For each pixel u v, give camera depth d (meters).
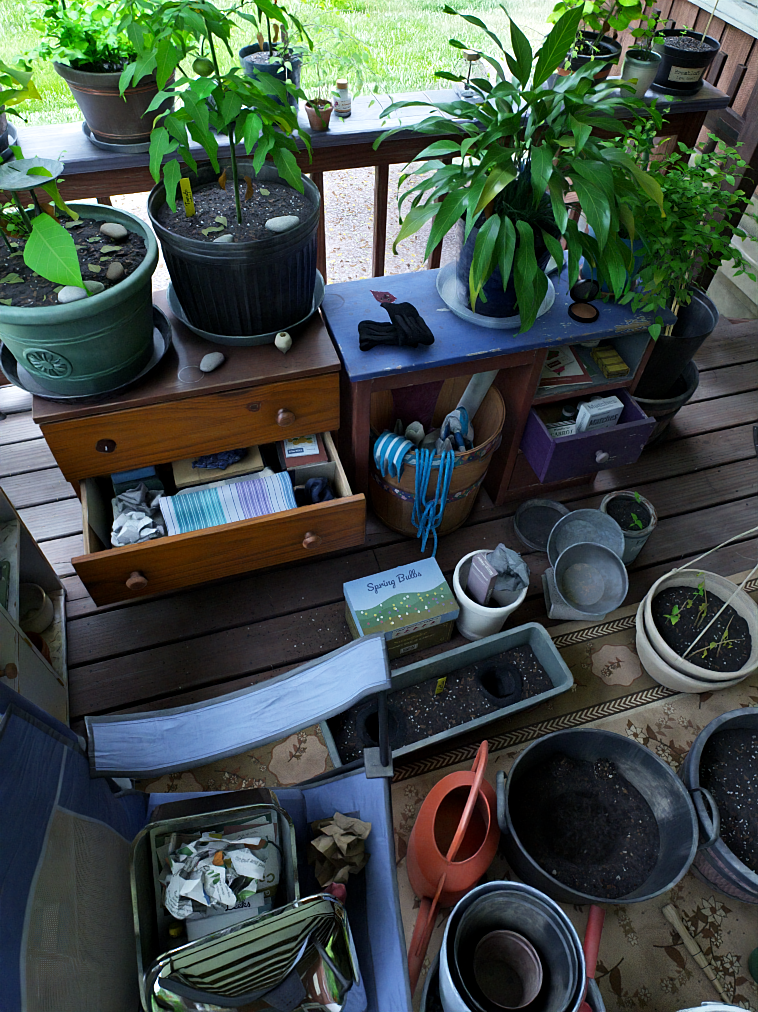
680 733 1.668
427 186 1.428
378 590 1.695
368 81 6.411
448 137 2.043
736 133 2.219
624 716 1.690
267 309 1.460
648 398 2.133
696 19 3.374
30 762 0.841
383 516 2.006
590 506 2.119
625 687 1.739
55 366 1.310
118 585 1.509
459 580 1.725
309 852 1.114
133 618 1.815
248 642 1.785
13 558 1.504
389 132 1.443
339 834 1.120
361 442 1.680
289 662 1.762
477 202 1.259
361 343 1.510
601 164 1.213
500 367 1.630
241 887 1.014
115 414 1.421
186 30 1.212
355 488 1.816
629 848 1.376
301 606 1.858
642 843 1.382
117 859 1.002
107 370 1.360
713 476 2.218
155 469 1.683
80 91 1.652
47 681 1.524
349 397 1.667
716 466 2.262
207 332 1.478
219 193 1.507
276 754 1.600
